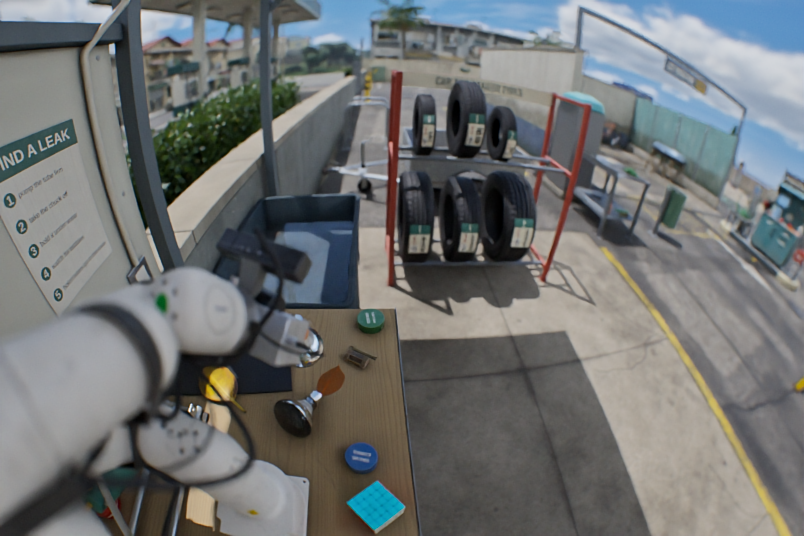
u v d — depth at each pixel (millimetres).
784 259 2660
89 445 87
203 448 163
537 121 5103
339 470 463
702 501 813
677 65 3390
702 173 5654
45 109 219
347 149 4955
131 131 461
